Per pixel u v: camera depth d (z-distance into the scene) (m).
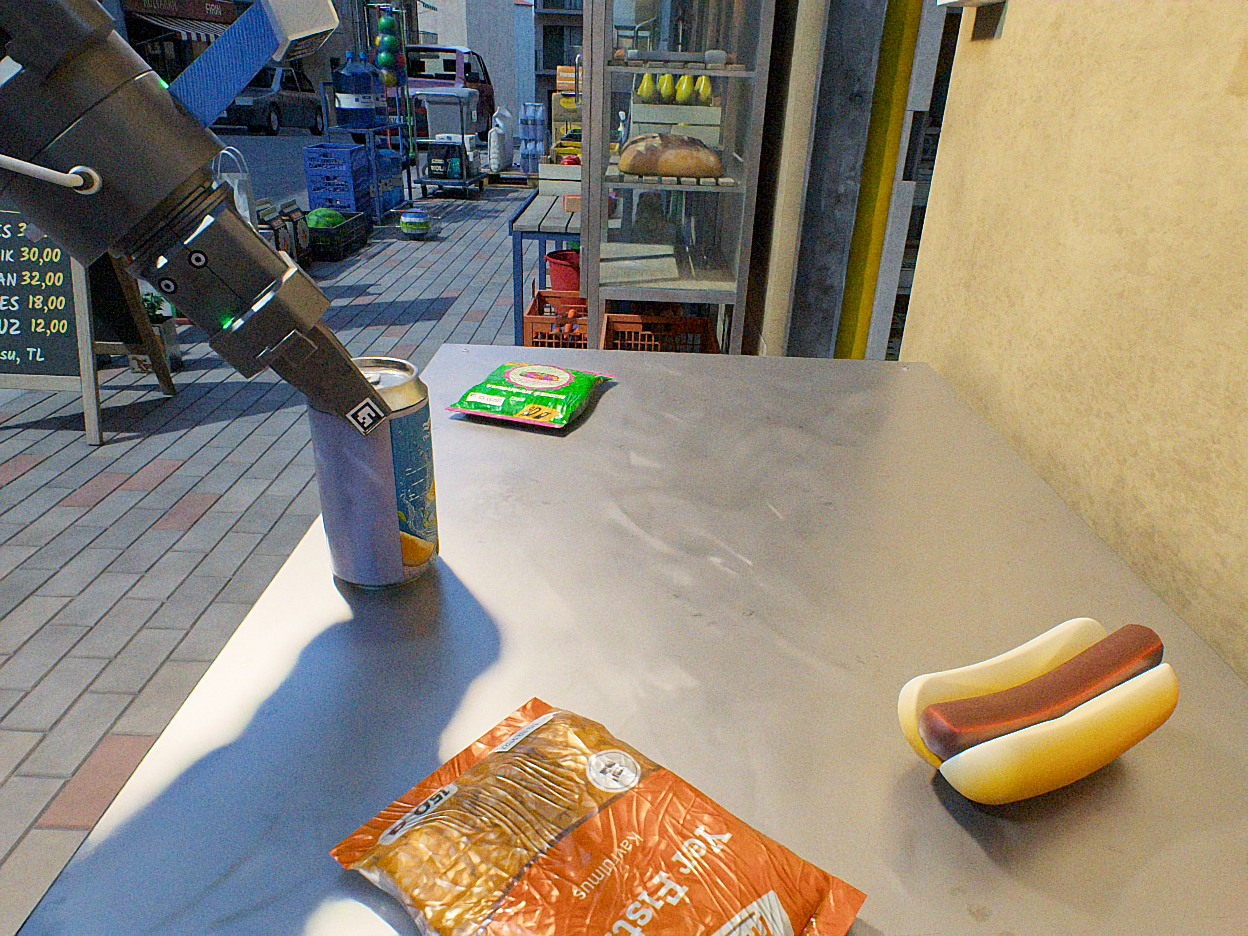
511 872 0.294
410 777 0.363
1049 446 0.697
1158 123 0.568
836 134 1.898
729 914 0.284
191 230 0.373
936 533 0.578
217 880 0.315
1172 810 0.362
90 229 0.360
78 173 0.326
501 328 3.807
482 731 0.390
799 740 0.392
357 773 0.364
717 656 0.447
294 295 0.386
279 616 0.465
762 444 0.708
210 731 0.384
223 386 3.009
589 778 0.334
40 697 1.530
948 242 0.936
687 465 0.665
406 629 0.459
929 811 0.357
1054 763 0.338
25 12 0.312
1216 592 0.496
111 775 1.370
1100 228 0.633
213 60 0.379
